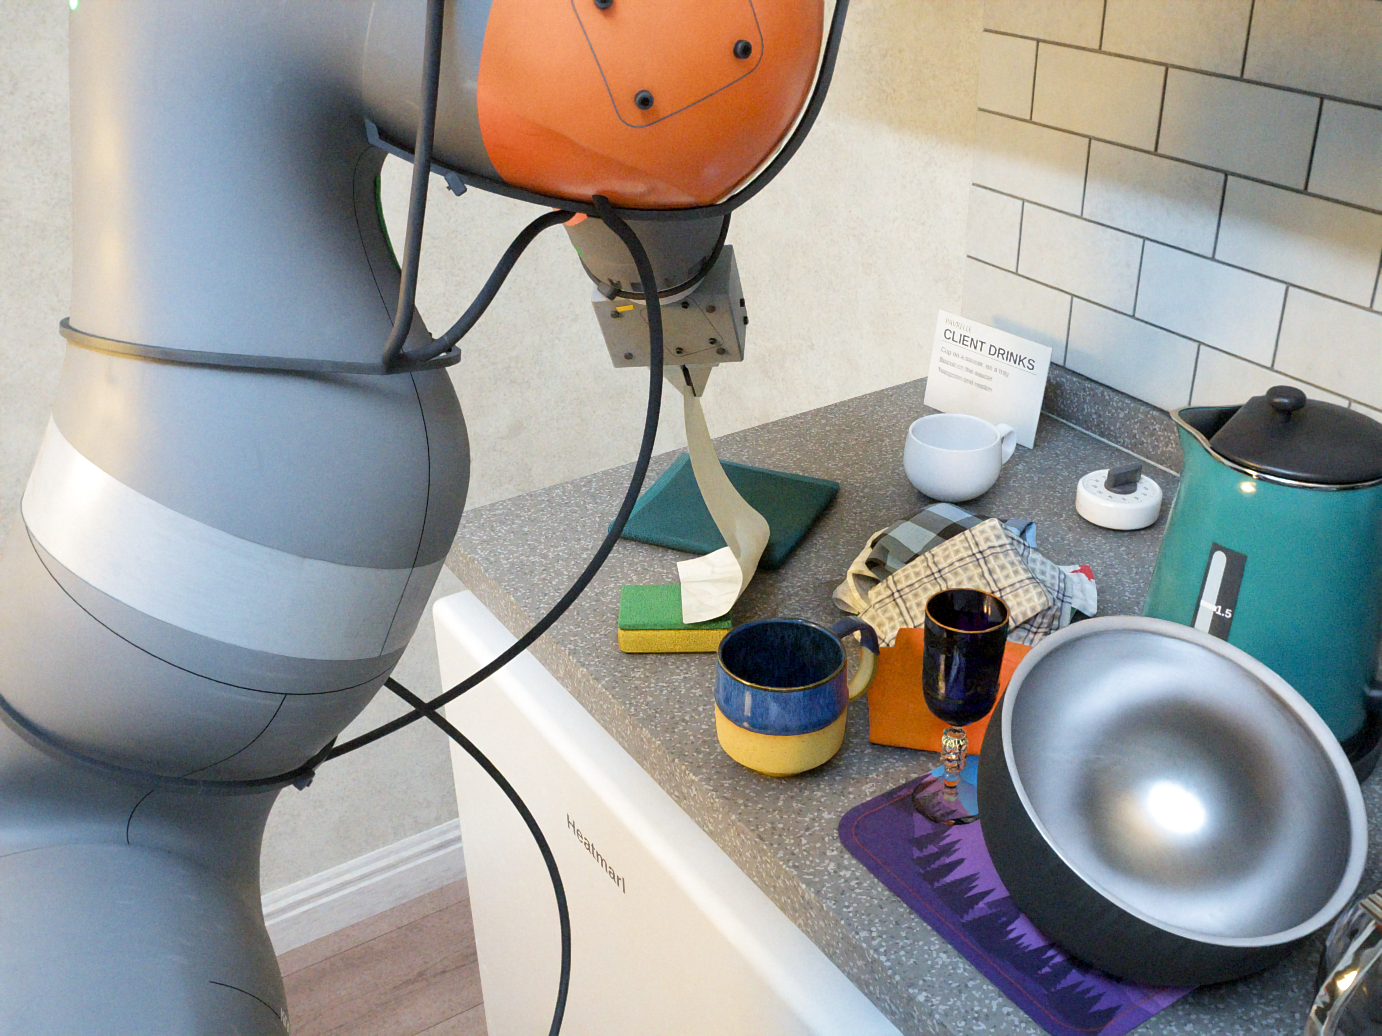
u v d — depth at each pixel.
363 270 0.427
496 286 0.431
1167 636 0.780
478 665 1.134
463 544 1.174
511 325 1.787
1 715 0.439
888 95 1.479
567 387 1.872
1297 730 0.759
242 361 0.392
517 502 1.239
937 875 0.810
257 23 0.377
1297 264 1.104
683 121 0.388
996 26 1.309
